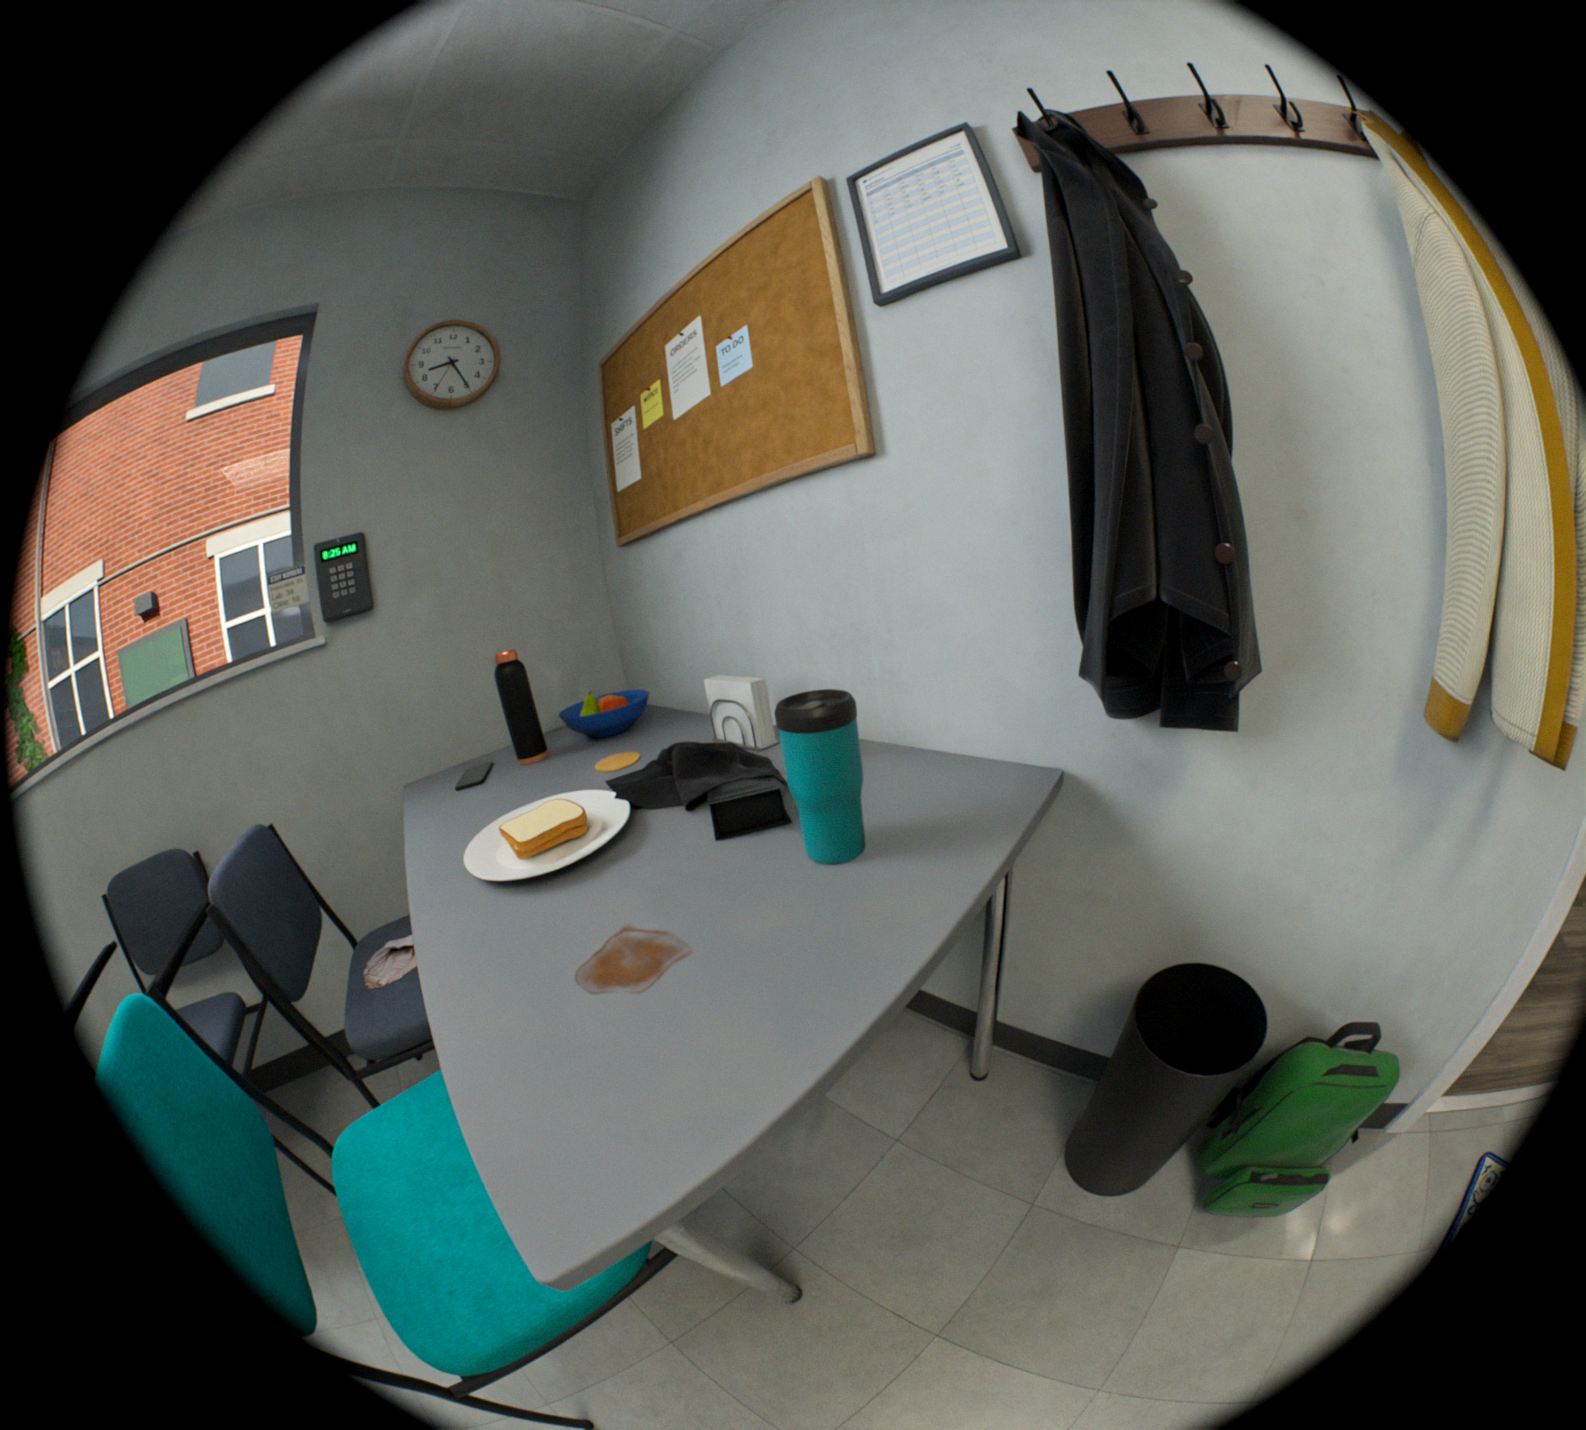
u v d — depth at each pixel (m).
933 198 0.431
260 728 0.636
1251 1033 0.379
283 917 0.457
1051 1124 0.650
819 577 0.831
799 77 0.396
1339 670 0.345
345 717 0.834
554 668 1.304
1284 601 0.378
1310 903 0.406
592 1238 0.129
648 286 0.884
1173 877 0.553
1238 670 0.321
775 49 0.360
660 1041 0.280
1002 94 0.269
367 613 0.859
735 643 1.044
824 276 0.592
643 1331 0.277
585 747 1.023
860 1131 0.726
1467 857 0.211
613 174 0.823
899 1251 0.457
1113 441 0.331
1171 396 0.293
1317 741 0.381
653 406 0.974
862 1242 0.484
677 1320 0.313
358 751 0.866
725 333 0.765
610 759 0.902
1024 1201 0.505
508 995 0.314
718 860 0.520
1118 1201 0.438
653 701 1.395
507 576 1.157
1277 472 0.337
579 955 0.372
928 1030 0.962
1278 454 0.328
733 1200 0.580
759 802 0.584
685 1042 0.280
